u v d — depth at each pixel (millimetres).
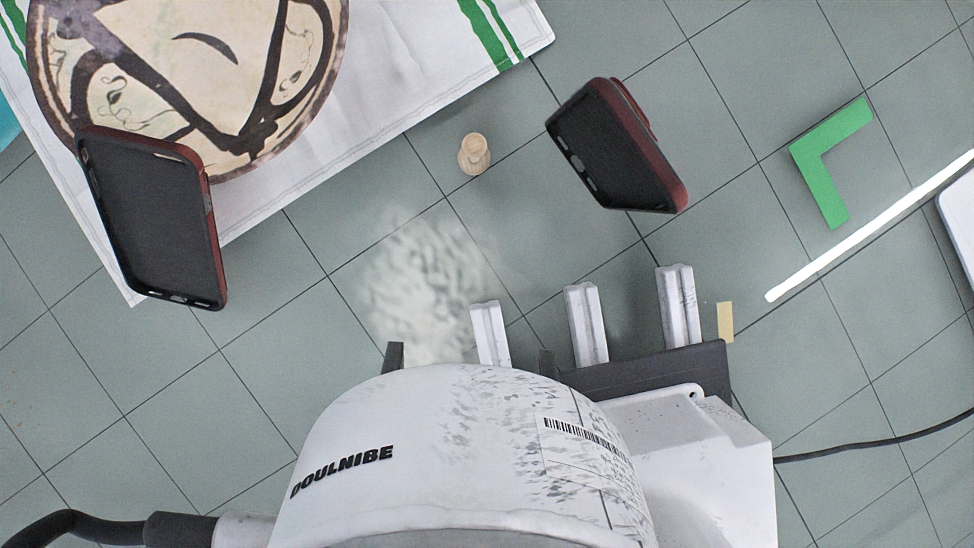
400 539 67
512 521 70
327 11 314
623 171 306
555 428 106
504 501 87
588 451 104
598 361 377
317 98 312
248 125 340
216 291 358
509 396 111
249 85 350
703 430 309
